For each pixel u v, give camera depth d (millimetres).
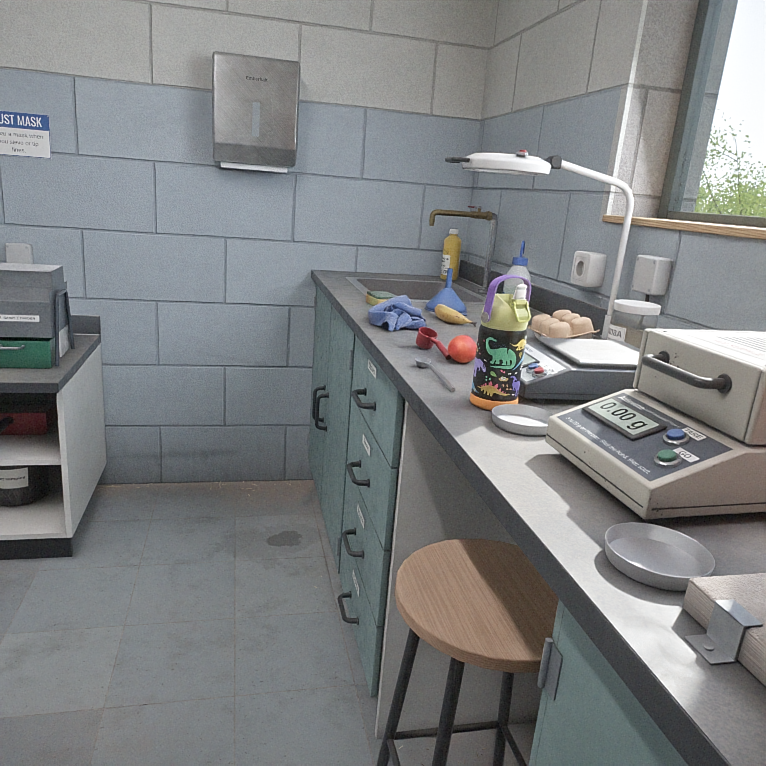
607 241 1614
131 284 2375
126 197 2285
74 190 2244
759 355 706
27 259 2239
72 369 1985
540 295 1924
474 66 2403
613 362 1043
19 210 2227
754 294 1155
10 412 2296
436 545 1132
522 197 2095
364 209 2473
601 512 683
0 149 2157
